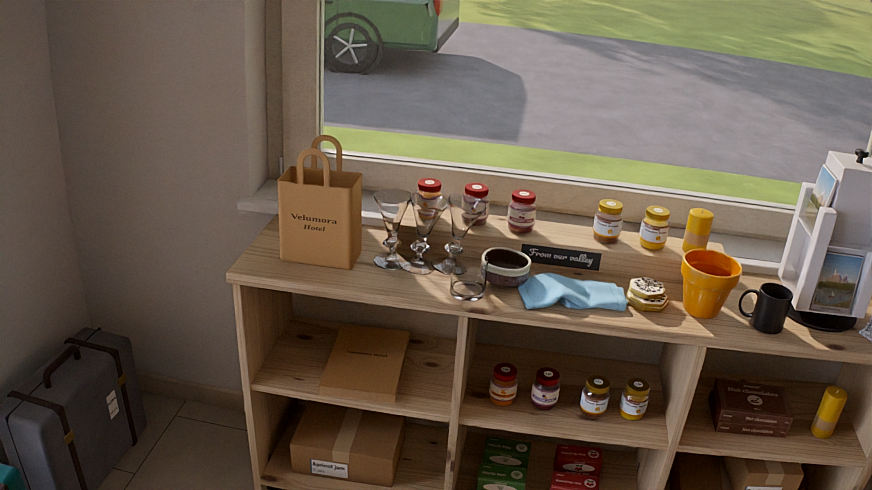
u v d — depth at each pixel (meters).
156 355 2.460
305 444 2.084
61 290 2.253
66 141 2.145
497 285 1.770
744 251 1.992
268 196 2.133
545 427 1.865
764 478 1.884
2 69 1.820
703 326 1.677
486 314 1.705
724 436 1.849
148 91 2.027
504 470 2.087
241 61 1.945
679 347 1.877
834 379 2.059
